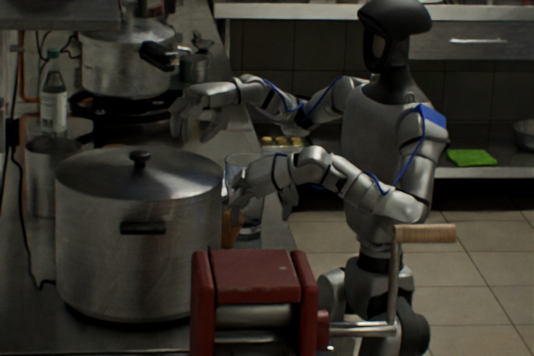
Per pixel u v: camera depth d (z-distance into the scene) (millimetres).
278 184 2794
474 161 5555
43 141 3262
